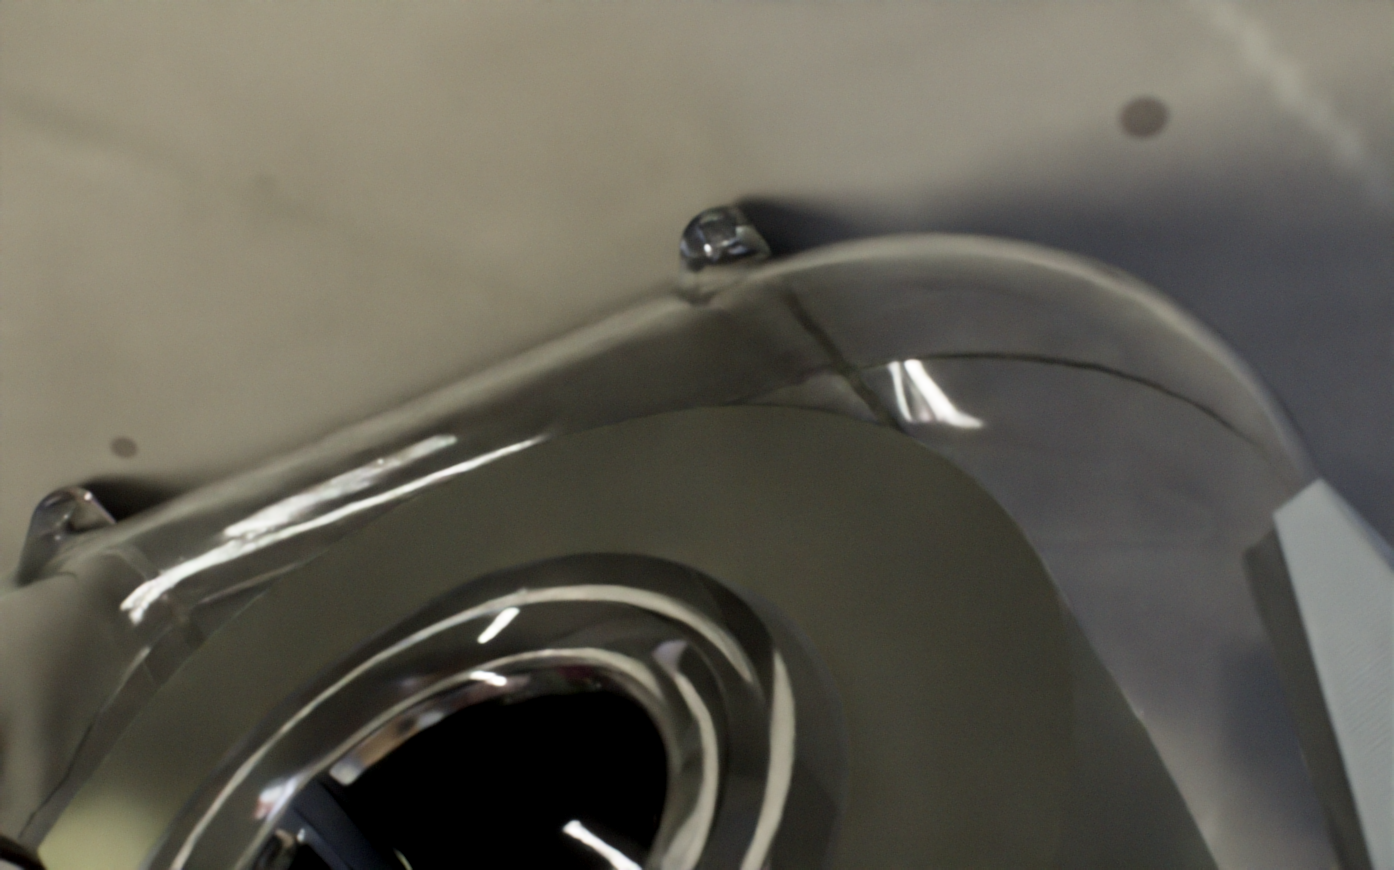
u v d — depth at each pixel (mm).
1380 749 86
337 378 149
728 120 138
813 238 143
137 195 142
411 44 136
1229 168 140
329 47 136
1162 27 135
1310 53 135
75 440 152
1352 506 153
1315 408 149
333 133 139
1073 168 140
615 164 140
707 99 138
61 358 148
